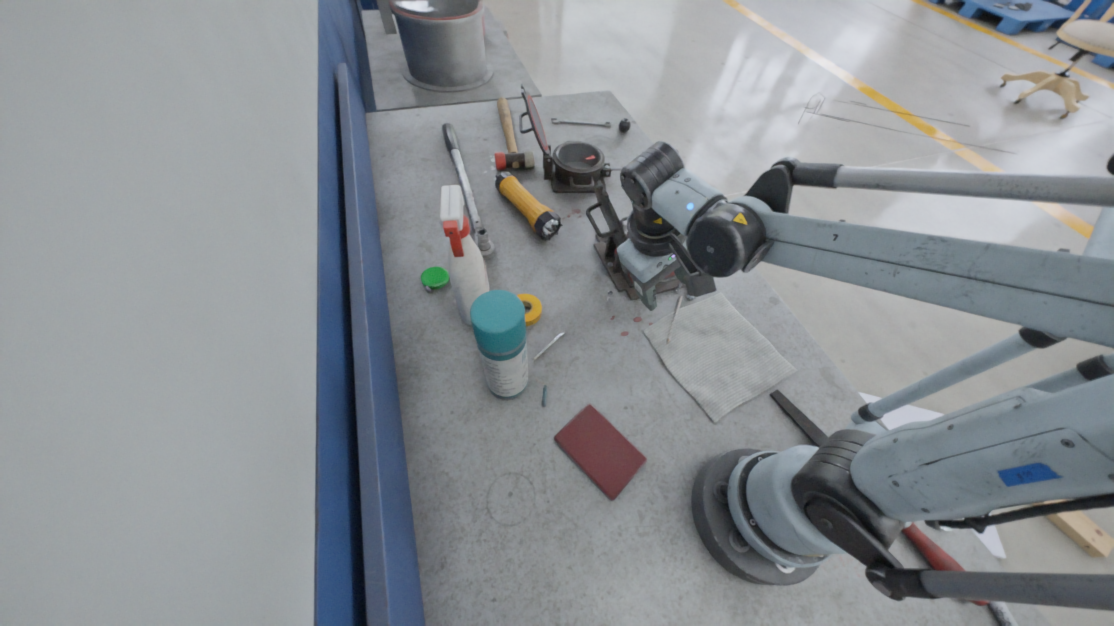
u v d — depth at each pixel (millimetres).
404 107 1217
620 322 681
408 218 789
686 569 474
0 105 161
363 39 1854
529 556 468
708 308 713
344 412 433
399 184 848
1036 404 200
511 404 577
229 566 216
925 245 223
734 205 302
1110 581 175
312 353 391
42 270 160
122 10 248
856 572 487
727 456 511
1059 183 195
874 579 292
